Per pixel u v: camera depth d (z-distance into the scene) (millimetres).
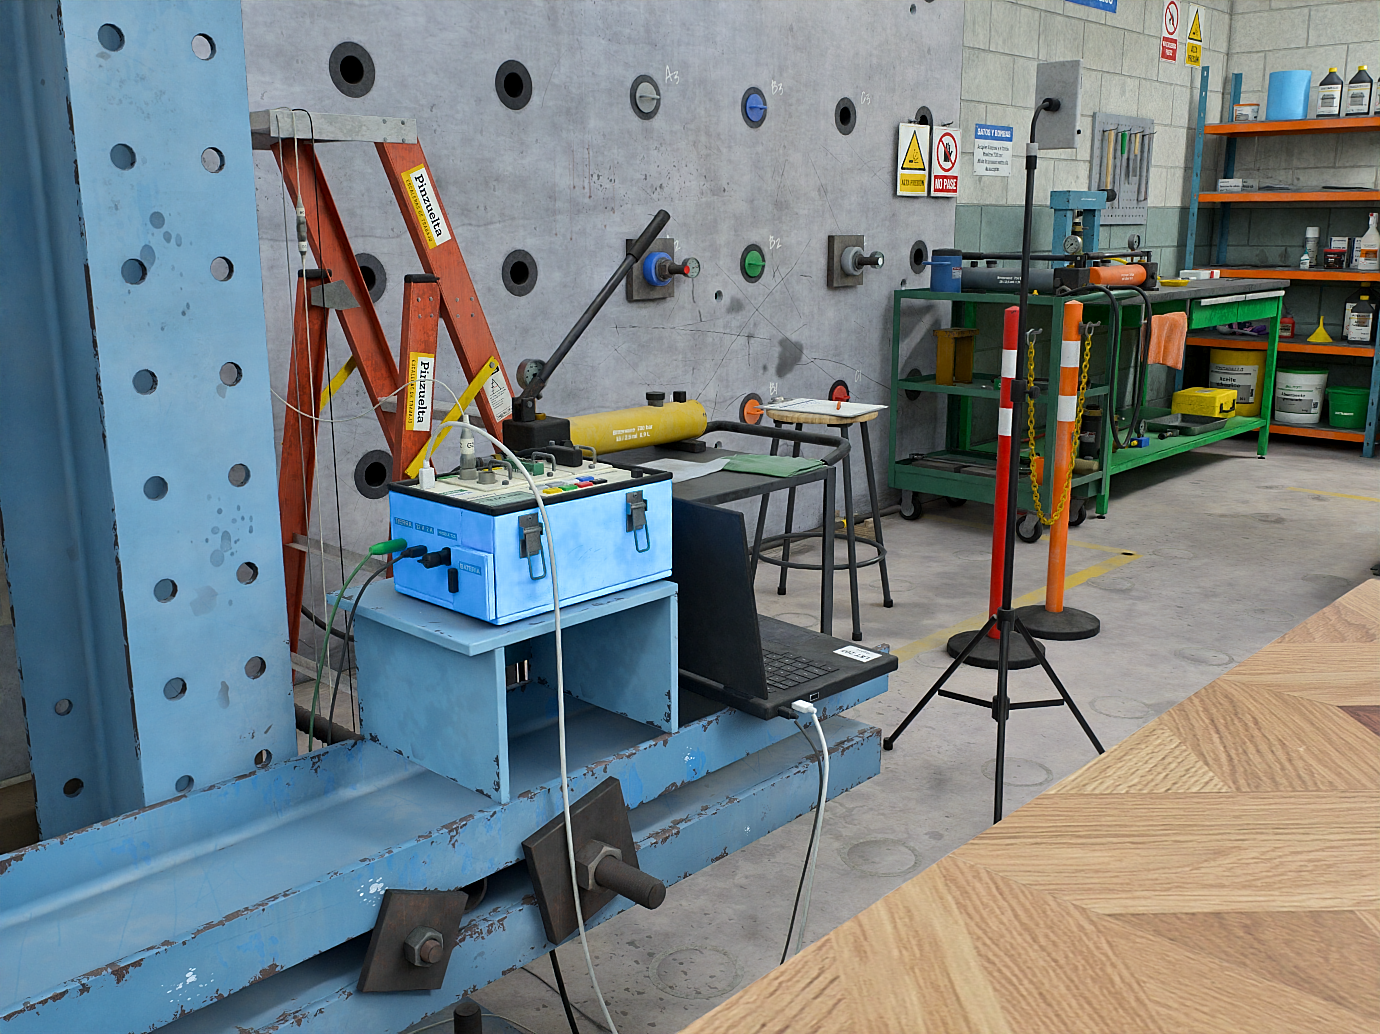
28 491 1394
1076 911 823
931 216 4980
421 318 2448
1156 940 790
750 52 4086
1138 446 5374
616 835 1331
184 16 1144
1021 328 2417
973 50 5024
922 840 2398
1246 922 810
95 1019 959
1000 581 3360
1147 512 5070
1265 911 822
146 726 1220
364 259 3177
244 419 1245
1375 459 6173
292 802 1339
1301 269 6302
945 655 3412
